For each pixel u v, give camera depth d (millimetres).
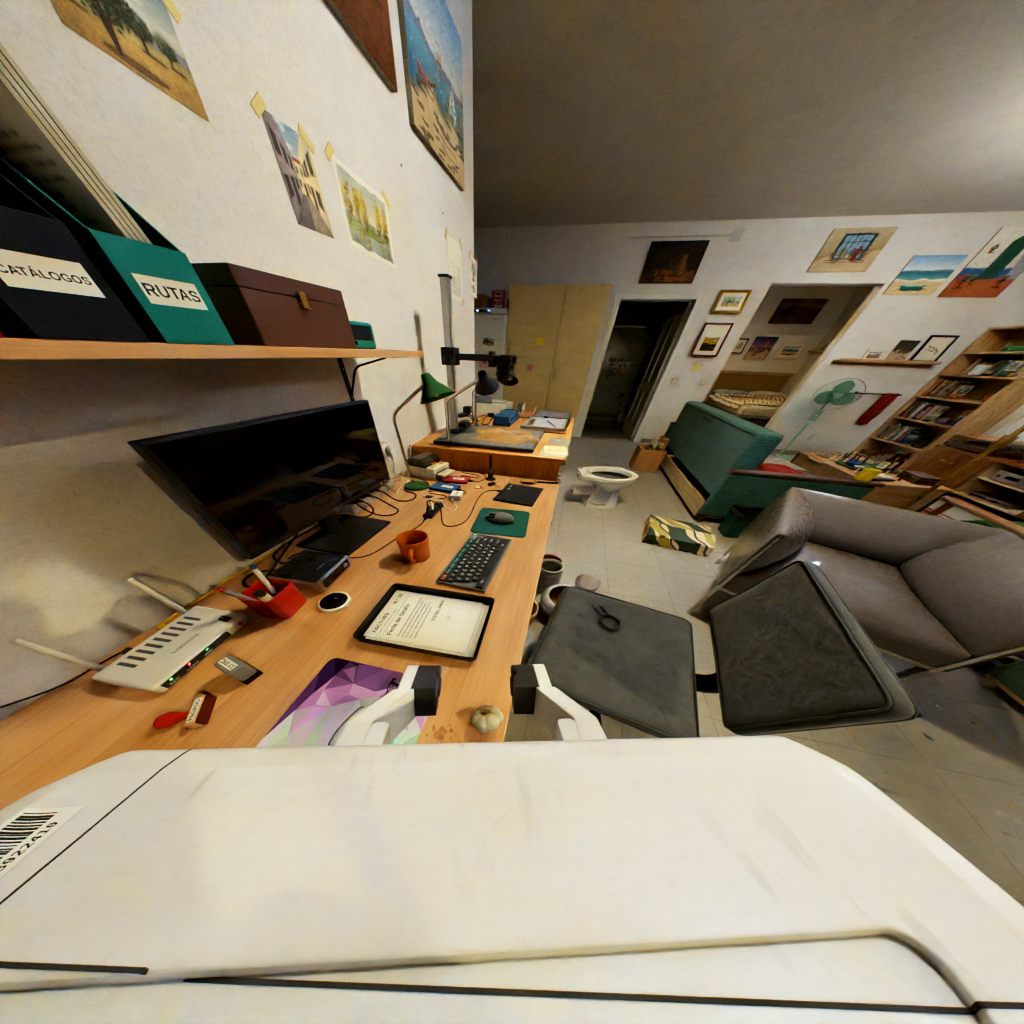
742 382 6057
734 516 2060
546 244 3145
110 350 305
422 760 74
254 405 679
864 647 447
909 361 3156
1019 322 2857
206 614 577
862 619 1032
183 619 565
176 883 50
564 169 2113
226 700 466
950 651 928
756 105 1526
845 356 3301
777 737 85
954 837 810
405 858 55
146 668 478
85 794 64
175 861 53
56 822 58
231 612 584
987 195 2227
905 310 2955
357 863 54
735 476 1986
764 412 4907
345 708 459
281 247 653
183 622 559
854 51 1247
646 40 1235
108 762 72
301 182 659
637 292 3273
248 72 530
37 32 344
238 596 546
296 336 526
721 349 3485
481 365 3644
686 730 673
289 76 590
